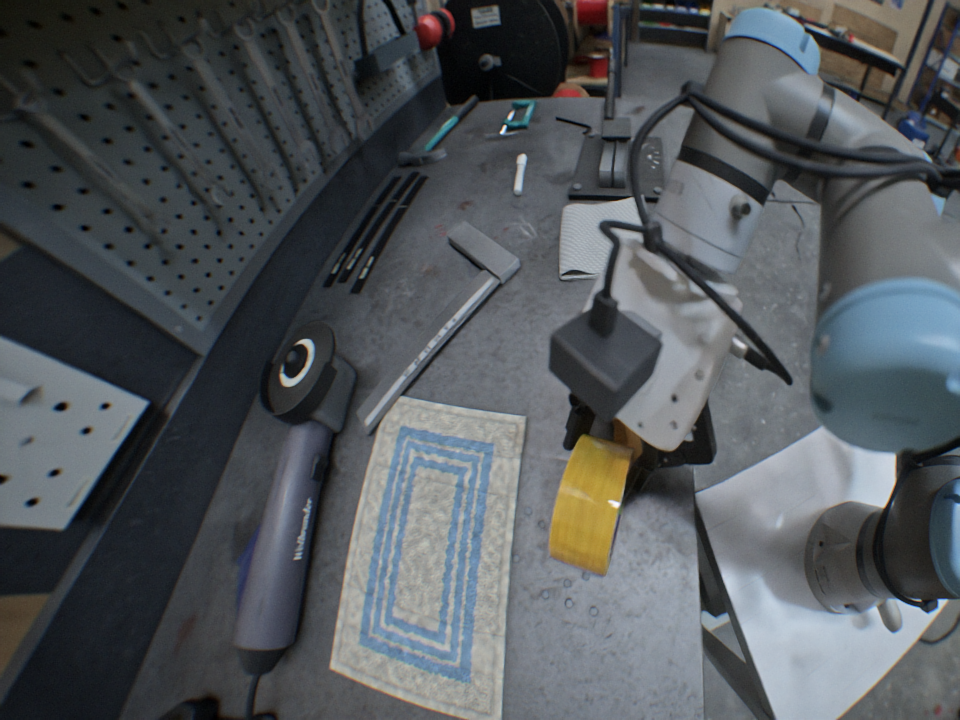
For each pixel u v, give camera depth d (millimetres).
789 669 230
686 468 320
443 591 212
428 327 371
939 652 638
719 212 168
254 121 236
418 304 401
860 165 127
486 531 256
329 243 434
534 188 571
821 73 2675
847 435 98
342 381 288
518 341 388
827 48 2657
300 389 223
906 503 207
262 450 229
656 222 178
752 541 319
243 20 159
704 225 170
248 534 171
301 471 203
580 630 219
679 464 215
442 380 344
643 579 253
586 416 252
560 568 251
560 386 361
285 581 143
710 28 4401
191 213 167
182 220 157
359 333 359
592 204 554
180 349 164
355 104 398
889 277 81
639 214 179
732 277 1660
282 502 173
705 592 639
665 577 256
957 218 2511
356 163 483
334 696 123
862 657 228
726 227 171
